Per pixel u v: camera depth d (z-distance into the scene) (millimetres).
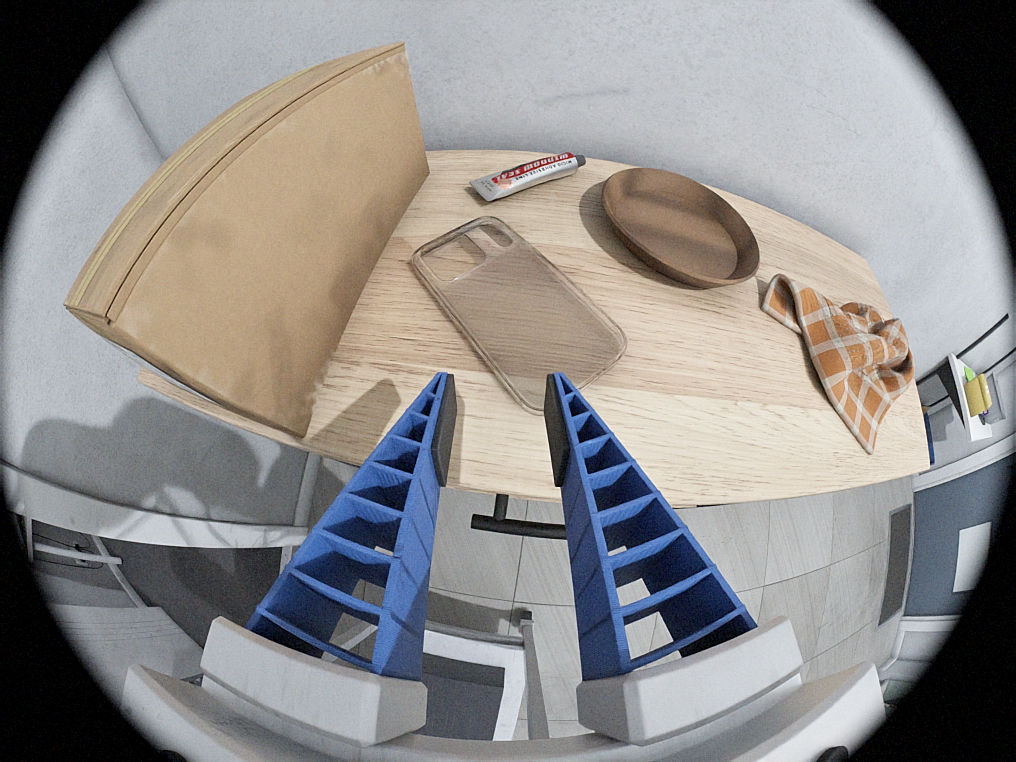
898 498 672
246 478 598
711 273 207
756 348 186
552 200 250
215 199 76
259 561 762
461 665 489
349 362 187
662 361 183
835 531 709
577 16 154
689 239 223
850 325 154
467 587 773
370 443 165
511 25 171
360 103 140
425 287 210
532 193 254
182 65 111
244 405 115
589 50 185
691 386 175
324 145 128
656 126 244
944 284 166
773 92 152
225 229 86
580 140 282
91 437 180
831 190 211
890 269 243
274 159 99
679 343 188
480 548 825
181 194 59
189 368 81
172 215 59
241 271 102
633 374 180
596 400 174
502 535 841
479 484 156
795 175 224
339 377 183
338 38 168
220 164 71
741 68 147
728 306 201
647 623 693
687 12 118
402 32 175
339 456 162
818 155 184
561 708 574
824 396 167
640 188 251
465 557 813
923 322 272
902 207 149
